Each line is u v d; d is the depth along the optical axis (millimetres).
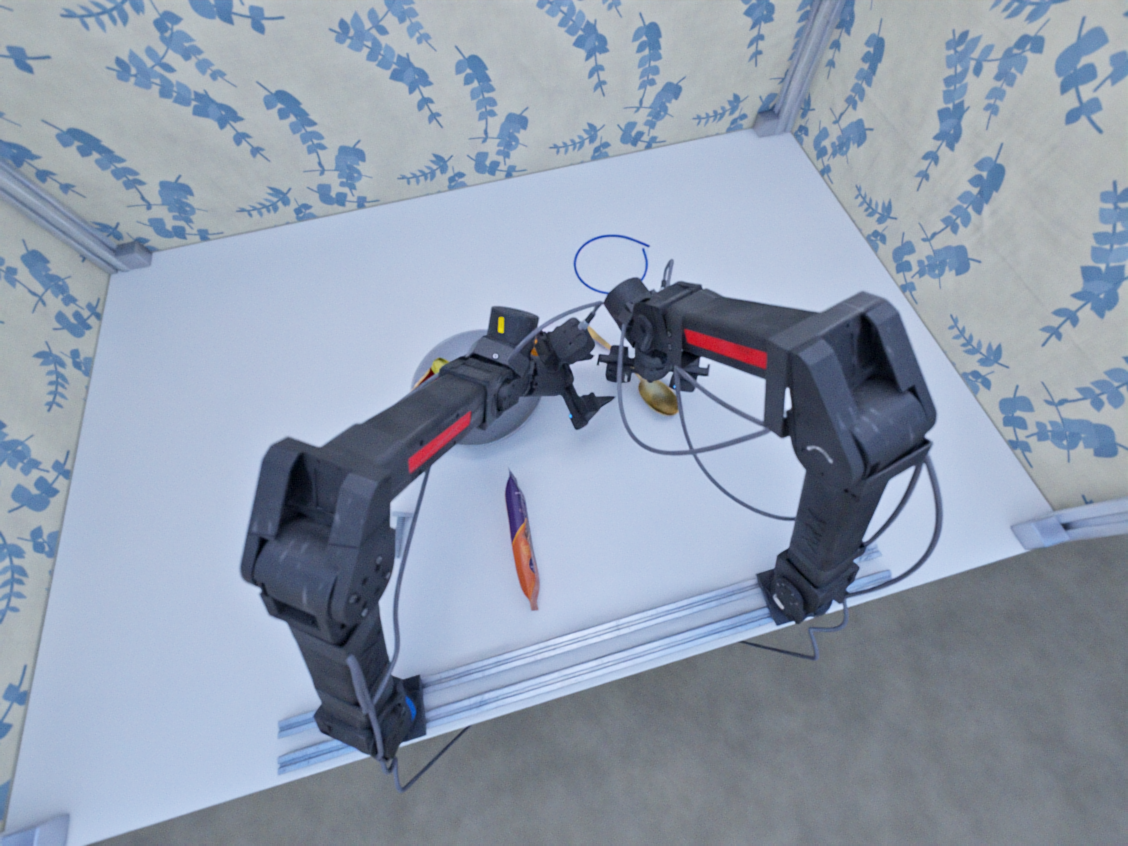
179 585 666
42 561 667
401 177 925
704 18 809
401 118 824
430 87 792
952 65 664
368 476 298
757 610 618
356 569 301
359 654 376
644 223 931
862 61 807
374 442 337
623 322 575
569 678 590
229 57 684
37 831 526
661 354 575
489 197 970
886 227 846
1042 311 630
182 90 704
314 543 315
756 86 952
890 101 774
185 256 921
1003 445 725
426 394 430
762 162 995
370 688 416
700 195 959
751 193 958
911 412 321
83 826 555
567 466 726
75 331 805
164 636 639
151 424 772
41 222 784
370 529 303
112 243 882
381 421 370
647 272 880
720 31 836
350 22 685
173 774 574
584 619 636
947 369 781
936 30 673
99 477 735
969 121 661
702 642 603
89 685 616
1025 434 694
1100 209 544
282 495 303
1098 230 550
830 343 318
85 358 811
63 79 657
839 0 806
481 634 631
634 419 756
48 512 691
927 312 806
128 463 744
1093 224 553
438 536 686
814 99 939
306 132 804
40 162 739
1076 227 570
